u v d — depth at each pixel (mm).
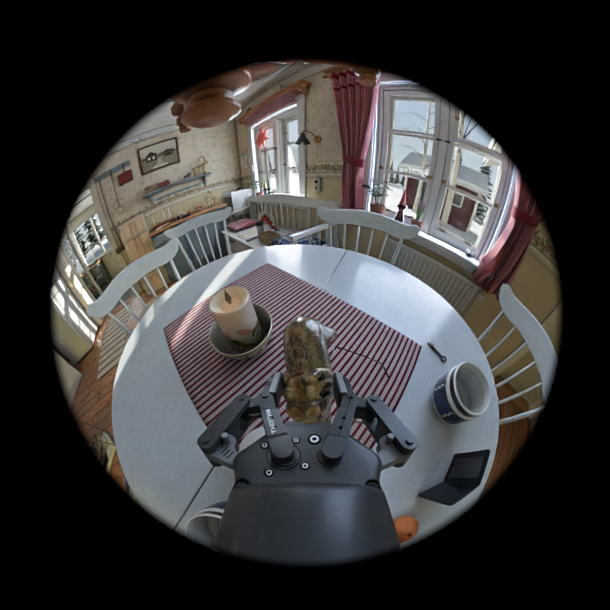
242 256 746
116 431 164
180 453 193
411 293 535
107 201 751
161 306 508
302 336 170
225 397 297
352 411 95
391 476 177
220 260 734
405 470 179
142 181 1020
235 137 1494
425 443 209
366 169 897
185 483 147
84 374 727
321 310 475
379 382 319
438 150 477
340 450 63
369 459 61
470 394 229
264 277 601
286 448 65
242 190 1934
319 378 153
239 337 313
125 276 459
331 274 612
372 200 1095
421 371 327
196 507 114
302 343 166
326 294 525
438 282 956
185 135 987
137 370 310
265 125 1163
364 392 306
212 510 91
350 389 135
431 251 935
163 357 353
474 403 204
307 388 141
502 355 690
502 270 486
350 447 71
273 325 439
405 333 411
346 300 507
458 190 568
